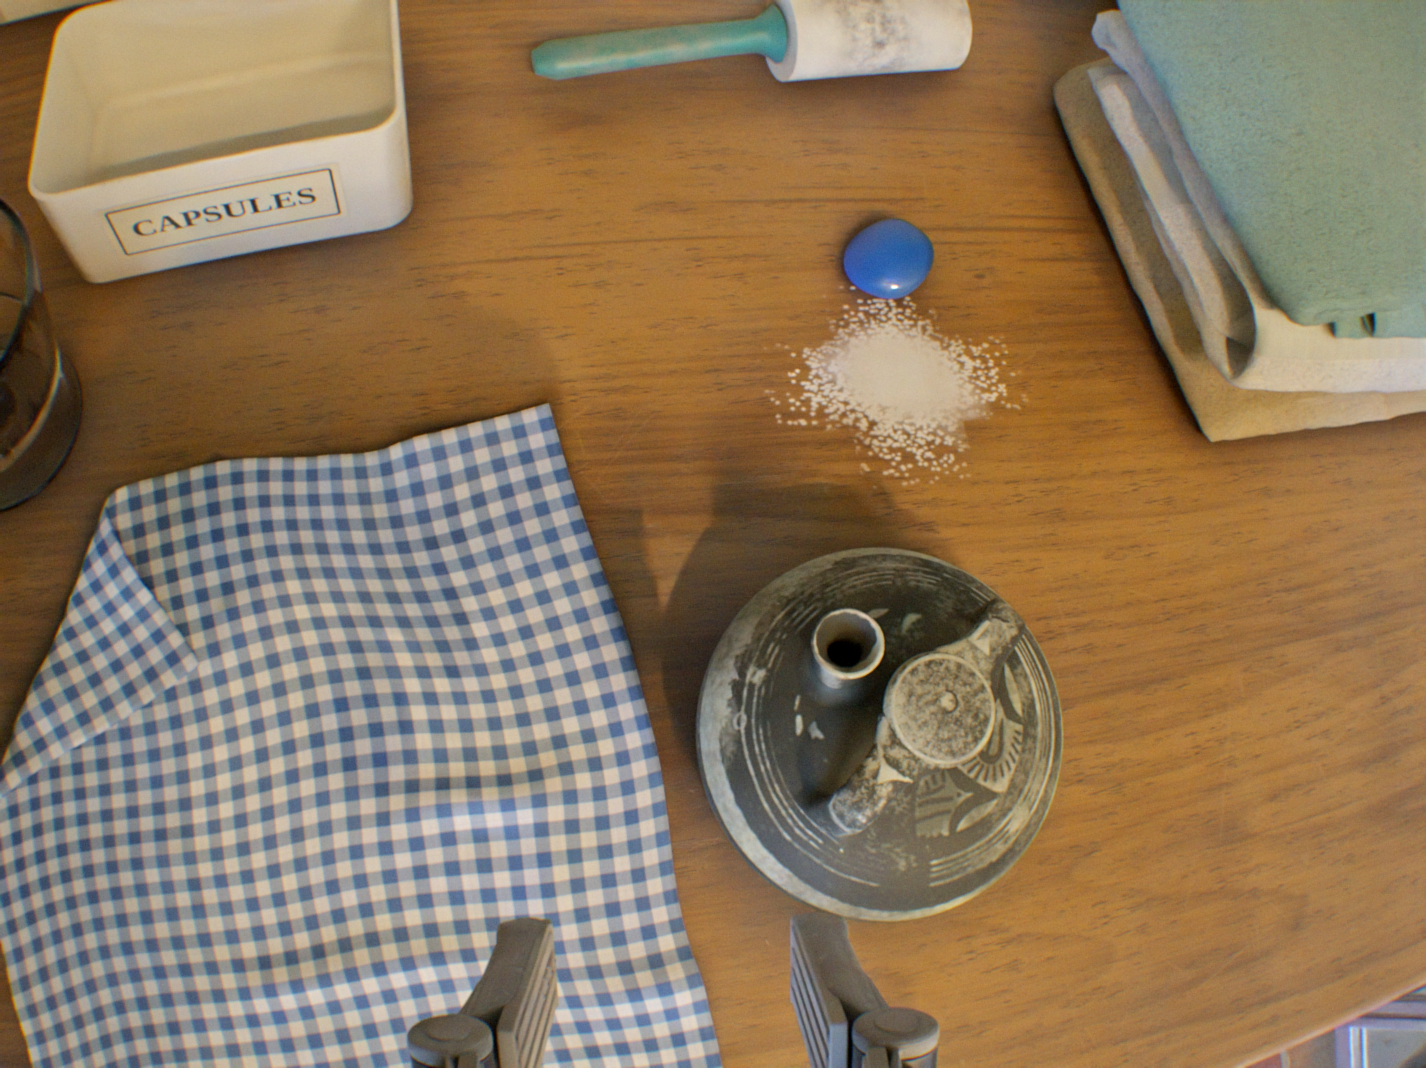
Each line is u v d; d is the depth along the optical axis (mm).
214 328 445
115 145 462
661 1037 384
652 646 435
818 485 470
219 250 445
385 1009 369
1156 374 524
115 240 411
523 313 473
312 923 375
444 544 433
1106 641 471
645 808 413
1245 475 515
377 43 498
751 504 462
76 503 408
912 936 414
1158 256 519
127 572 390
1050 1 608
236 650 403
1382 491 532
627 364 473
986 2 596
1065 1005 414
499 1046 195
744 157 521
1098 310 530
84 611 387
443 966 376
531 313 473
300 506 426
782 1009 397
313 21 469
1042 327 520
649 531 450
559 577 436
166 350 437
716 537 455
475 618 425
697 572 448
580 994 383
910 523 472
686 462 463
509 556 436
